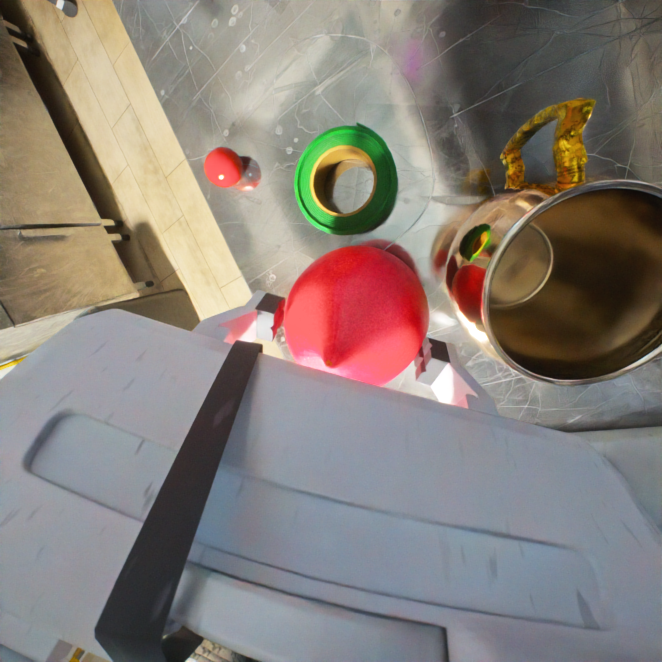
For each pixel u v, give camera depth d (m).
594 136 0.125
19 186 0.888
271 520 0.051
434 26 0.128
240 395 0.066
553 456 0.072
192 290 1.373
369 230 0.185
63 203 1.029
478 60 0.129
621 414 0.173
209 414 0.059
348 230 0.165
